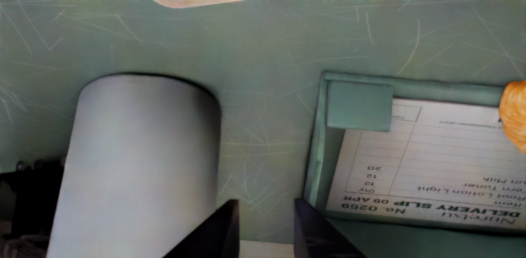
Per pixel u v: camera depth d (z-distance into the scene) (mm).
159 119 572
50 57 577
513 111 458
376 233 714
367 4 508
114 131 570
